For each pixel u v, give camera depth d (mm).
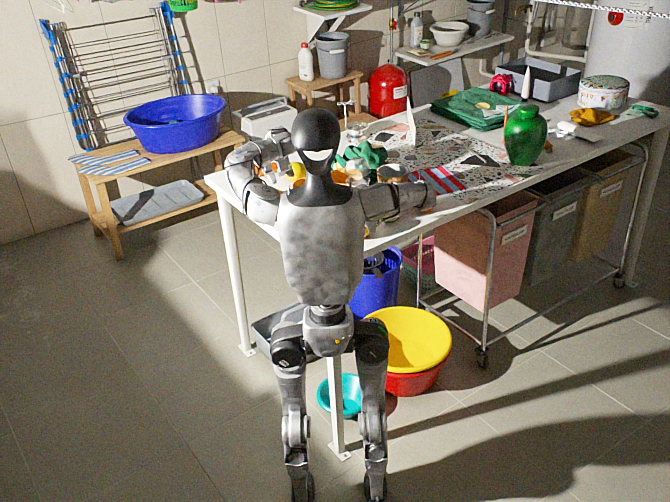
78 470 2383
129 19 3514
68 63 3419
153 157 3435
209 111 3692
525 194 2568
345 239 1586
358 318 2916
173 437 2478
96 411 2607
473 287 2642
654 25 4103
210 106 3681
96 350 2902
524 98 2900
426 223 2098
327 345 1768
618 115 2725
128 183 3915
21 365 2849
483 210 2381
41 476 2374
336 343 1765
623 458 2335
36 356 2891
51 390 2716
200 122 3424
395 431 2453
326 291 1673
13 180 3554
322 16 3850
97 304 3175
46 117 3519
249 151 1734
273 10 4008
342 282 1658
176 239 3635
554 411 2512
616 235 3494
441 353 2647
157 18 3592
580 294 3092
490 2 4671
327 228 1567
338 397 2236
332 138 1466
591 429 2439
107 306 3159
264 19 3997
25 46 3340
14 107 3419
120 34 3562
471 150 2513
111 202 3650
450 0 4779
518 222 2511
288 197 1573
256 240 3595
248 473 2328
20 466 2416
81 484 2334
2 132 3434
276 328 1850
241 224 3743
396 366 2691
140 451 2434
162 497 2270
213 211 3880
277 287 3226
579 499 2206
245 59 4027
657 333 2858
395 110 4445
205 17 3786
